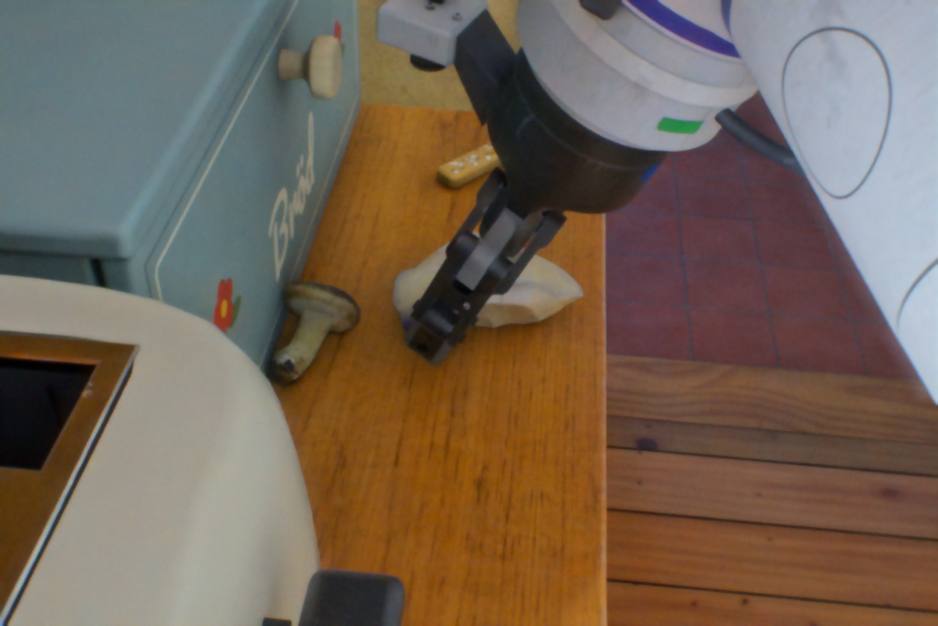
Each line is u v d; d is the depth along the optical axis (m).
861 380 1.824
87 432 0.225
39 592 0.195
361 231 0.610
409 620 0.414
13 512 0.208
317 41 0.473
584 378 0.522
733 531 1.567
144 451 0.223
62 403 0.251
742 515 1.591
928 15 0.246
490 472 0.473
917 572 1.520
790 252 2.102
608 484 1.629
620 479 1.638
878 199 0.257
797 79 0.279
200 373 0.241
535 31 0.389
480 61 0.437
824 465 1.672
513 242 0.448
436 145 0.684
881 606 1.476
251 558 0.224
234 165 0.422
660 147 0.395
